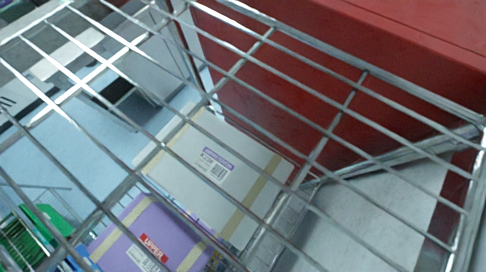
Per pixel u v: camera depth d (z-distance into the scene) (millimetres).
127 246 341
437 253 122
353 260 215
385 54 187
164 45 1543
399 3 186
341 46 208
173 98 2031
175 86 1934
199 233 110
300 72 279
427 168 200
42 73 1042
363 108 261
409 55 175
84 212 1598
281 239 108
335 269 234
